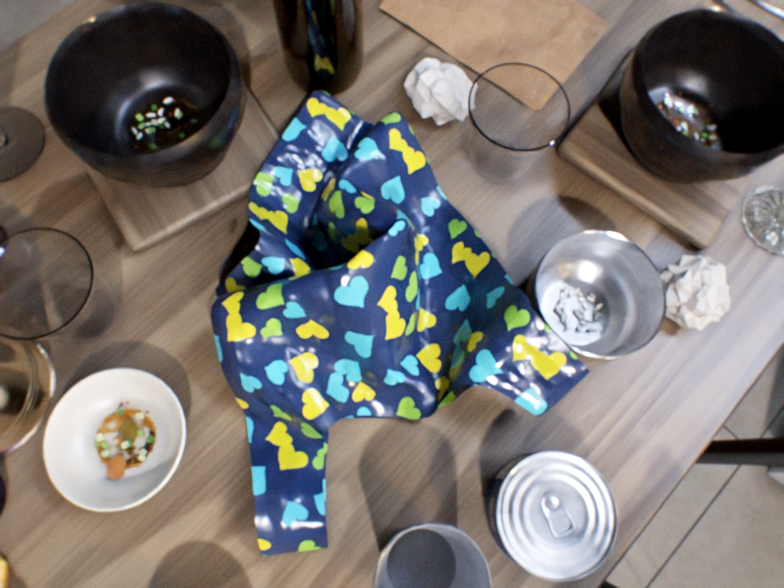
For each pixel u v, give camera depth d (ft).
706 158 1.359
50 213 1.540
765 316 1.552
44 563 1.298
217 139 1.340
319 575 1.319
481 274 1.442
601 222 1.609
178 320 1.474
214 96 1.562
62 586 1.286
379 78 1.710
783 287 1.579
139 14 1.403
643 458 1.429
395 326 1.326
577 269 1.537
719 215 1.581
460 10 1.770
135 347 1.449
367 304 1.264
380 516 1.362
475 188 1.620
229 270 1.516
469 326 1.391
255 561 1.321
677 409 1.468
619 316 1.505
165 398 1.365
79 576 1.294
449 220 1.570
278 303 1.255
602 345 1.481
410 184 1.536
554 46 1.741
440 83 1.587
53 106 1.305
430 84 1.598
